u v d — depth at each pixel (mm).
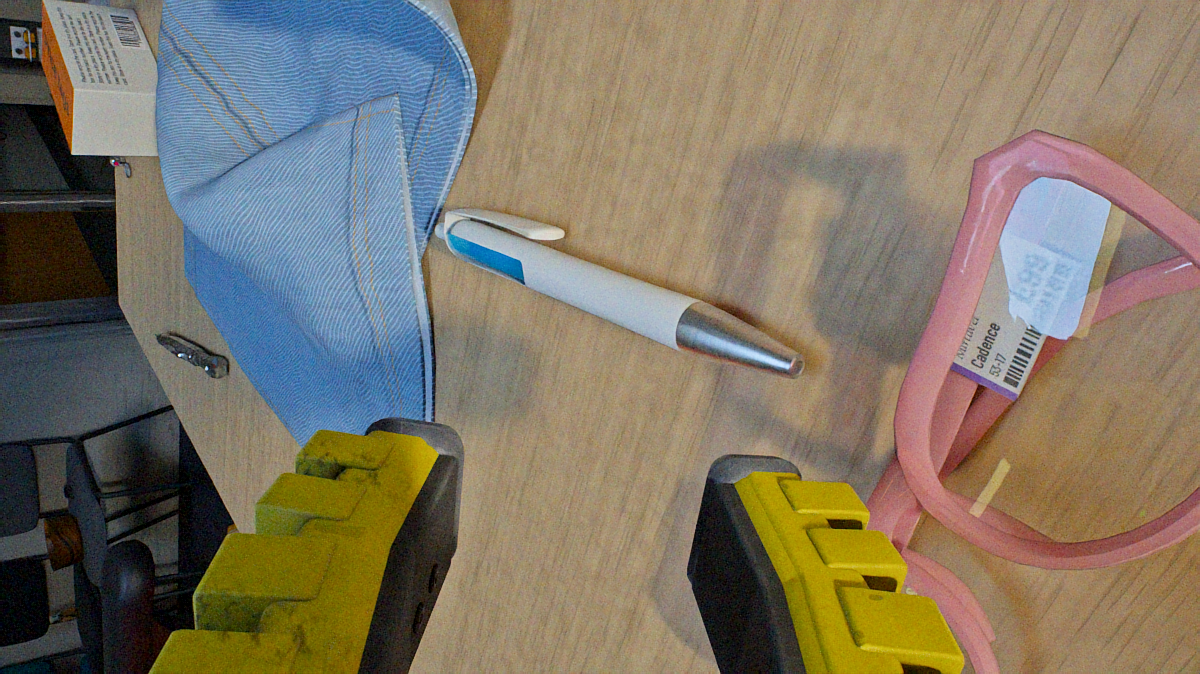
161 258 554
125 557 771
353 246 283
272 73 341
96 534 2941
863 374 159
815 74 158
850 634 85
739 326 170
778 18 163
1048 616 138
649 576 214
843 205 157
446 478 104
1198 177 114
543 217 229
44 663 3606
